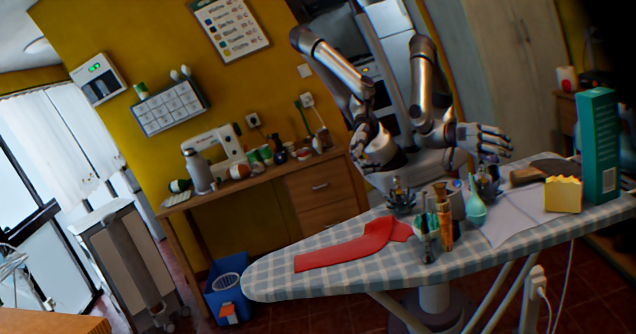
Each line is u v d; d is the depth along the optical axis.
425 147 0.718
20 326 1.097
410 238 0.481
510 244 0.237
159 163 2.508
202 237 2.565
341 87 0.766
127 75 2.244
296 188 1.595
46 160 3.573
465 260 0.325
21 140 3.403
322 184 1.490
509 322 0.583
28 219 3.437
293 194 1.623
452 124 0.396
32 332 1.002
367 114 0.612
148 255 2.294
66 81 4.228
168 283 2.349
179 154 2.387
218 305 2.109
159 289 2.358
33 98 3.685
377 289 0.500
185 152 1.926
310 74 1.541
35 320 1.075
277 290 0.696
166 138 2.372
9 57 3.205
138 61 2.142
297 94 1.676
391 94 0.723
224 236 2.530
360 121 0.637
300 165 1.505
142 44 2.052
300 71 1.571
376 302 1.378
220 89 1.963
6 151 3.410
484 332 0.396
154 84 2.186
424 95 0.445
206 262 2.614
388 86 0.715
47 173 3.495
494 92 0.528
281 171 1.588
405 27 1.587
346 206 1.456
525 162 0.238
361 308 1.438
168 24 1.873
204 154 2.285
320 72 0.779
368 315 1.367
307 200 1.588
